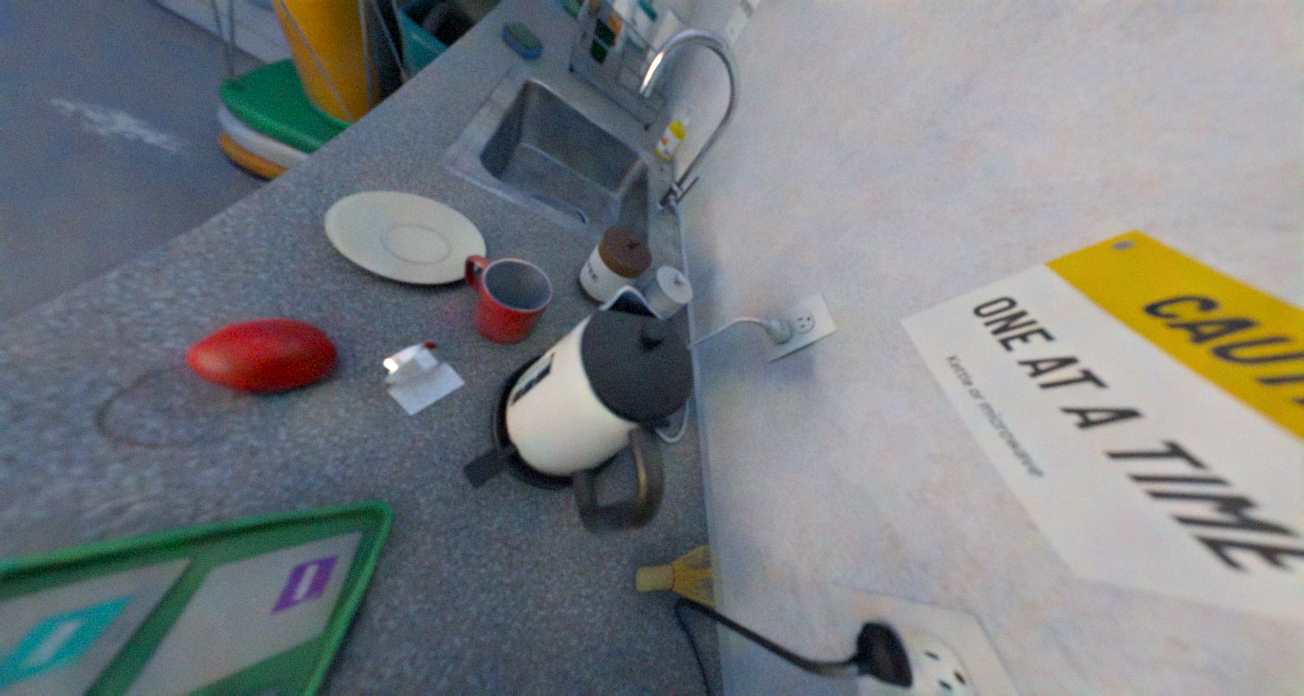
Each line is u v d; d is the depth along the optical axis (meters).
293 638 0.227
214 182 1.043
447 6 1.436
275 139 1.025
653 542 0.395
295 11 0.883
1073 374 0.234
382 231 0.381
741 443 0.461
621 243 0.467
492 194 0.519
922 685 0.250
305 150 1.042
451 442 0.323
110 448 0.233
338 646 0.226
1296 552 0.181
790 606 0.340
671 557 0.399
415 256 0.389
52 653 0.199
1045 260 0.264
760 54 0.804
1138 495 0.207
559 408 0.252
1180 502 0.199
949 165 0.344
